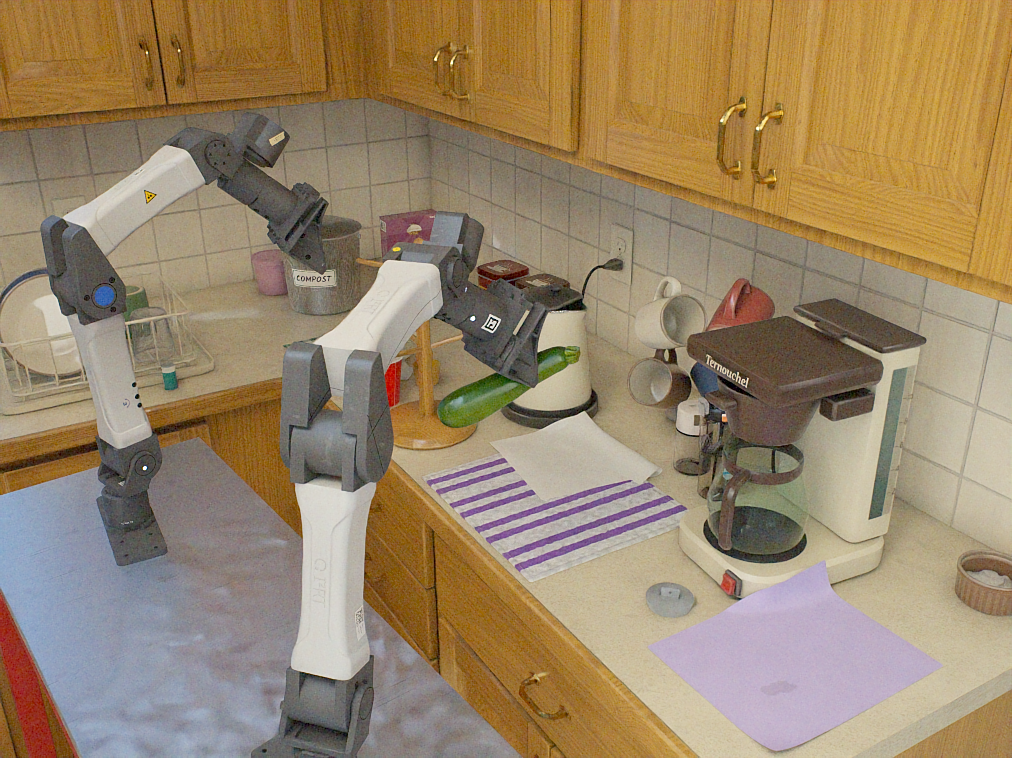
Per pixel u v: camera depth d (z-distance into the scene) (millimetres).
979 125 964
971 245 992
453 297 1133
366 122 2539
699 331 1542
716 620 1283
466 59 1752
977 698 1183
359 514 963
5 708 1968
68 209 2243
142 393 1922
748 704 1146
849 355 1246
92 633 1285
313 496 946
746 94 1203
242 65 2032
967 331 1380
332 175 2542
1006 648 1233
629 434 1750
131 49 1912
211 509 1553
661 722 1122
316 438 932
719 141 1210
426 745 1104
